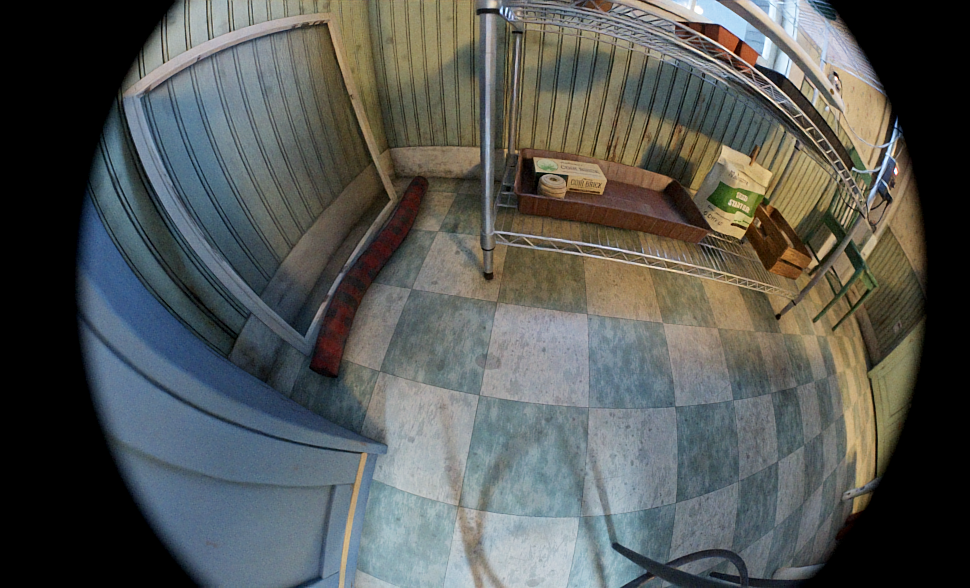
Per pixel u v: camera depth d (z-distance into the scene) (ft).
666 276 2.236
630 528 0.919
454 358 1.694
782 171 1.775
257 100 0.862
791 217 2.185
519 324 1.881
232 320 1.077
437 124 2.636
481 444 1.336
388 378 1.565
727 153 1.502
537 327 1.868
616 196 2.123
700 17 1.030
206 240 0.709
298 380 1.450
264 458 0.383
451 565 0.803
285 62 0.874
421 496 1.093
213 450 0.211
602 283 2.151
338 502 0.689
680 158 2.365
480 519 1.028
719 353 1.676
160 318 0.269
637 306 2.002
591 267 2.267
